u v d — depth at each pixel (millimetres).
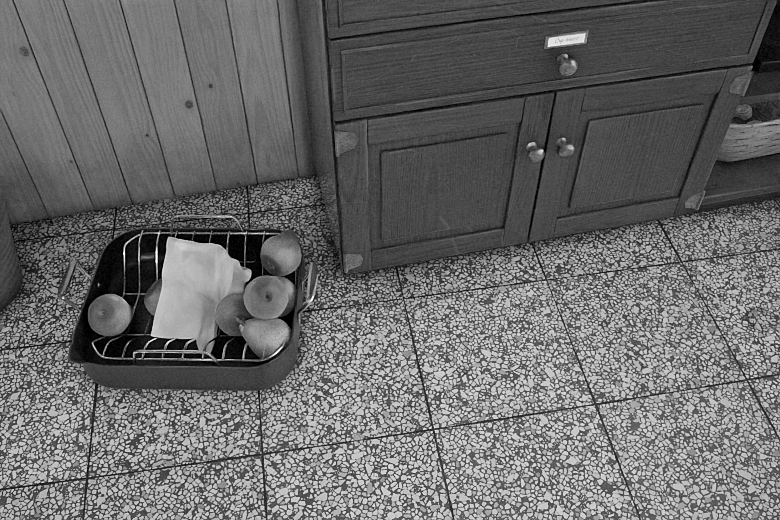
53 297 1530
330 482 1257
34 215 1670
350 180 1291
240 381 1340
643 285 1542
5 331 1472
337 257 1600
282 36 1493
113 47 1424
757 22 1241
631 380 1388
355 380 1393
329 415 1344
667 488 1243
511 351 1434
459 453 1292
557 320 1483
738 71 1310
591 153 1379
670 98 1322
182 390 1380
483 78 1199
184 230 1542
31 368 1413
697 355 1424
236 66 1518
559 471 1267
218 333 1438
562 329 1468
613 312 1495
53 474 1266
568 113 1293
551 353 1430
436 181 1341
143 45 1437
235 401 1364
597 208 1506
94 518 1214
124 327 1404
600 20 1165
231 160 1688
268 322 1359
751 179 1623
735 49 1274
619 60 1235
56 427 1328
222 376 1329
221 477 1264
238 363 1416
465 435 1315
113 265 1544
